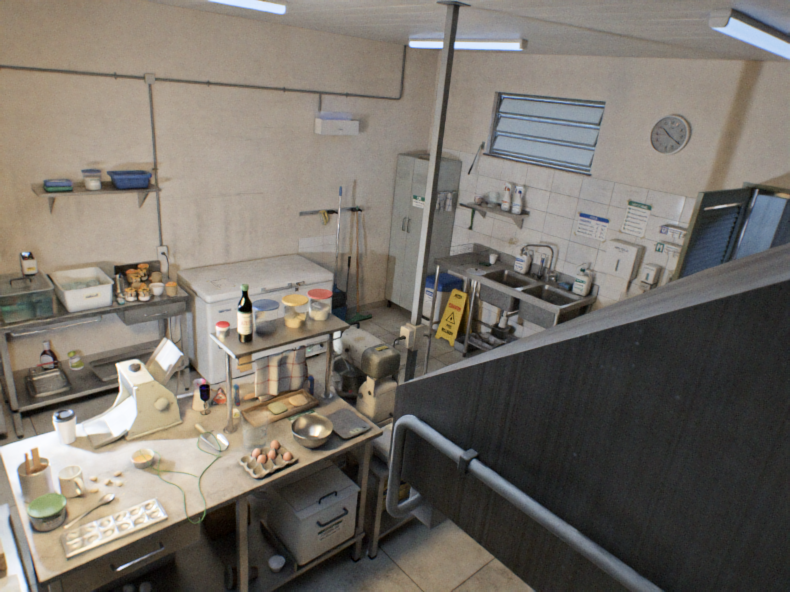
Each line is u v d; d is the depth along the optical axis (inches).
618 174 179.78
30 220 151.13
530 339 35.19
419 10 116.10
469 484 30.17
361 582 114.22
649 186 172.94
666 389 20.81
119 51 151.58
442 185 225.03
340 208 212.44
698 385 19.89
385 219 240.33
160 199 172.70
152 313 157.55
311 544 104.96
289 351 99.22
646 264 173.85
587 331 24.39
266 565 106.18
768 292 17.69
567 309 181.20
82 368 164.35
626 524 23.18
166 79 161.23
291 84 189.08
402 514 35.89
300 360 101.26
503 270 212.51
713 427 19.76
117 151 159.80
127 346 179.57
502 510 28.60
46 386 152.84
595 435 23.54
